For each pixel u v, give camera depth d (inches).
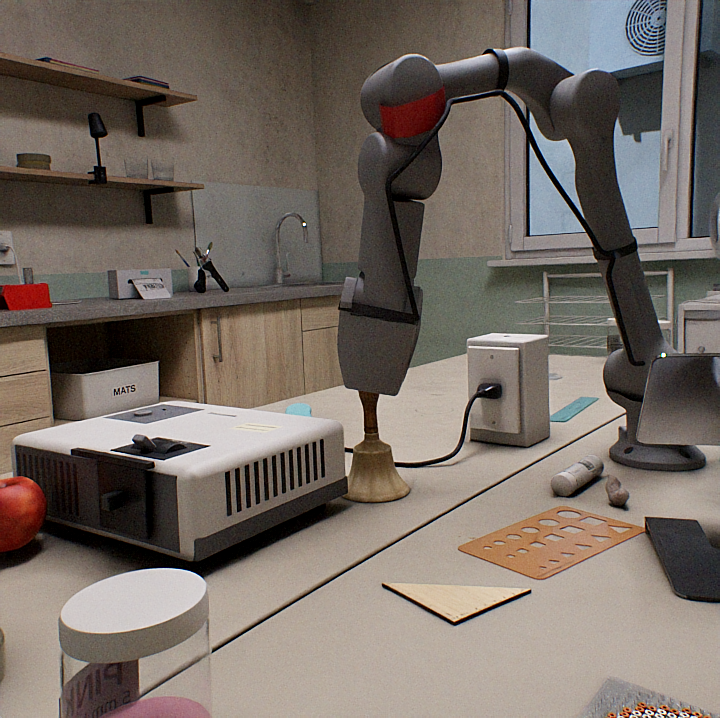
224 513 26.45
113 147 121.97
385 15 147.01
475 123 137.62
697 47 117.17
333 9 154.36
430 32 141.43
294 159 155.78
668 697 18.54
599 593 23.70
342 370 32.35
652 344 36.35
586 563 25.88
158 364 114.06
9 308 88.23
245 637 21.74
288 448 28.99
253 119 146.22
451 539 28.23
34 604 24.84
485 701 18.37
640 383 36.77
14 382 86.97
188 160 133.86
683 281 119.20
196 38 134.92
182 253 133.23
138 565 27.29
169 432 30.87
